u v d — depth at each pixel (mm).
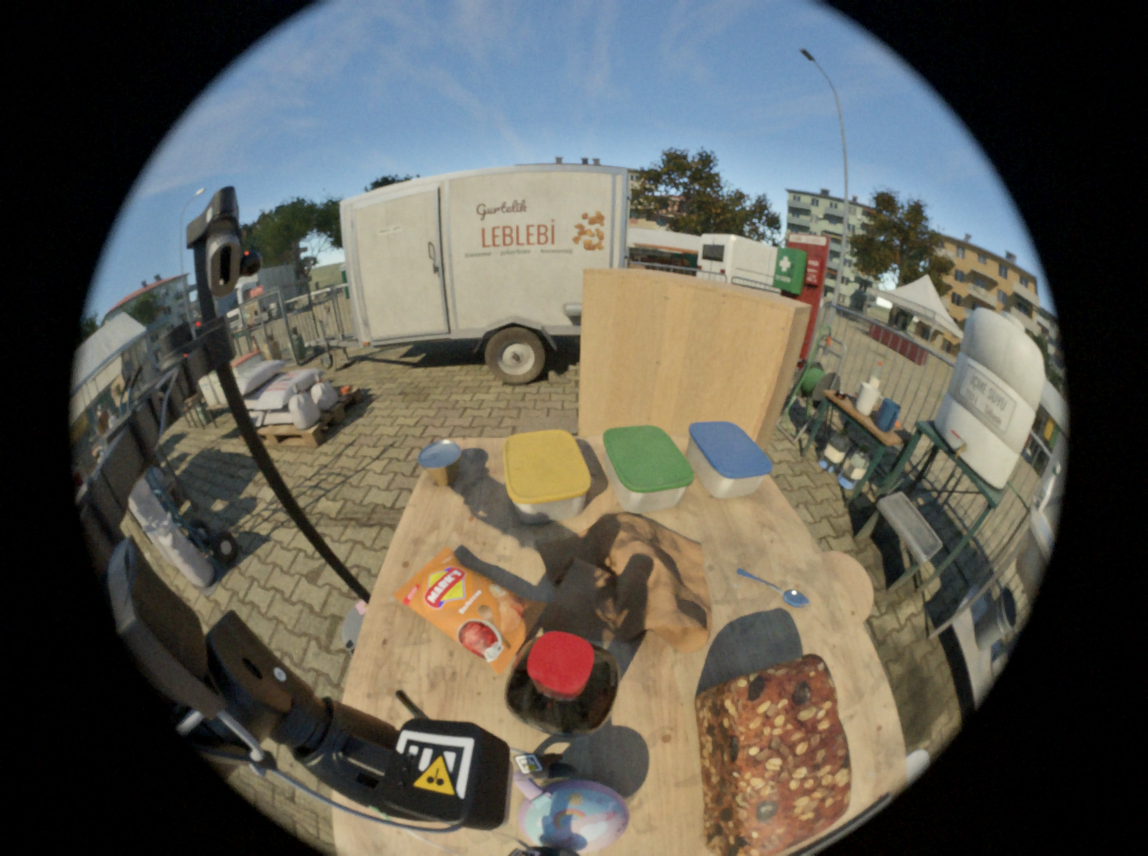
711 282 897
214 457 1581
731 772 105
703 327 811
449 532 455
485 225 2101
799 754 85
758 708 146
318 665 645
